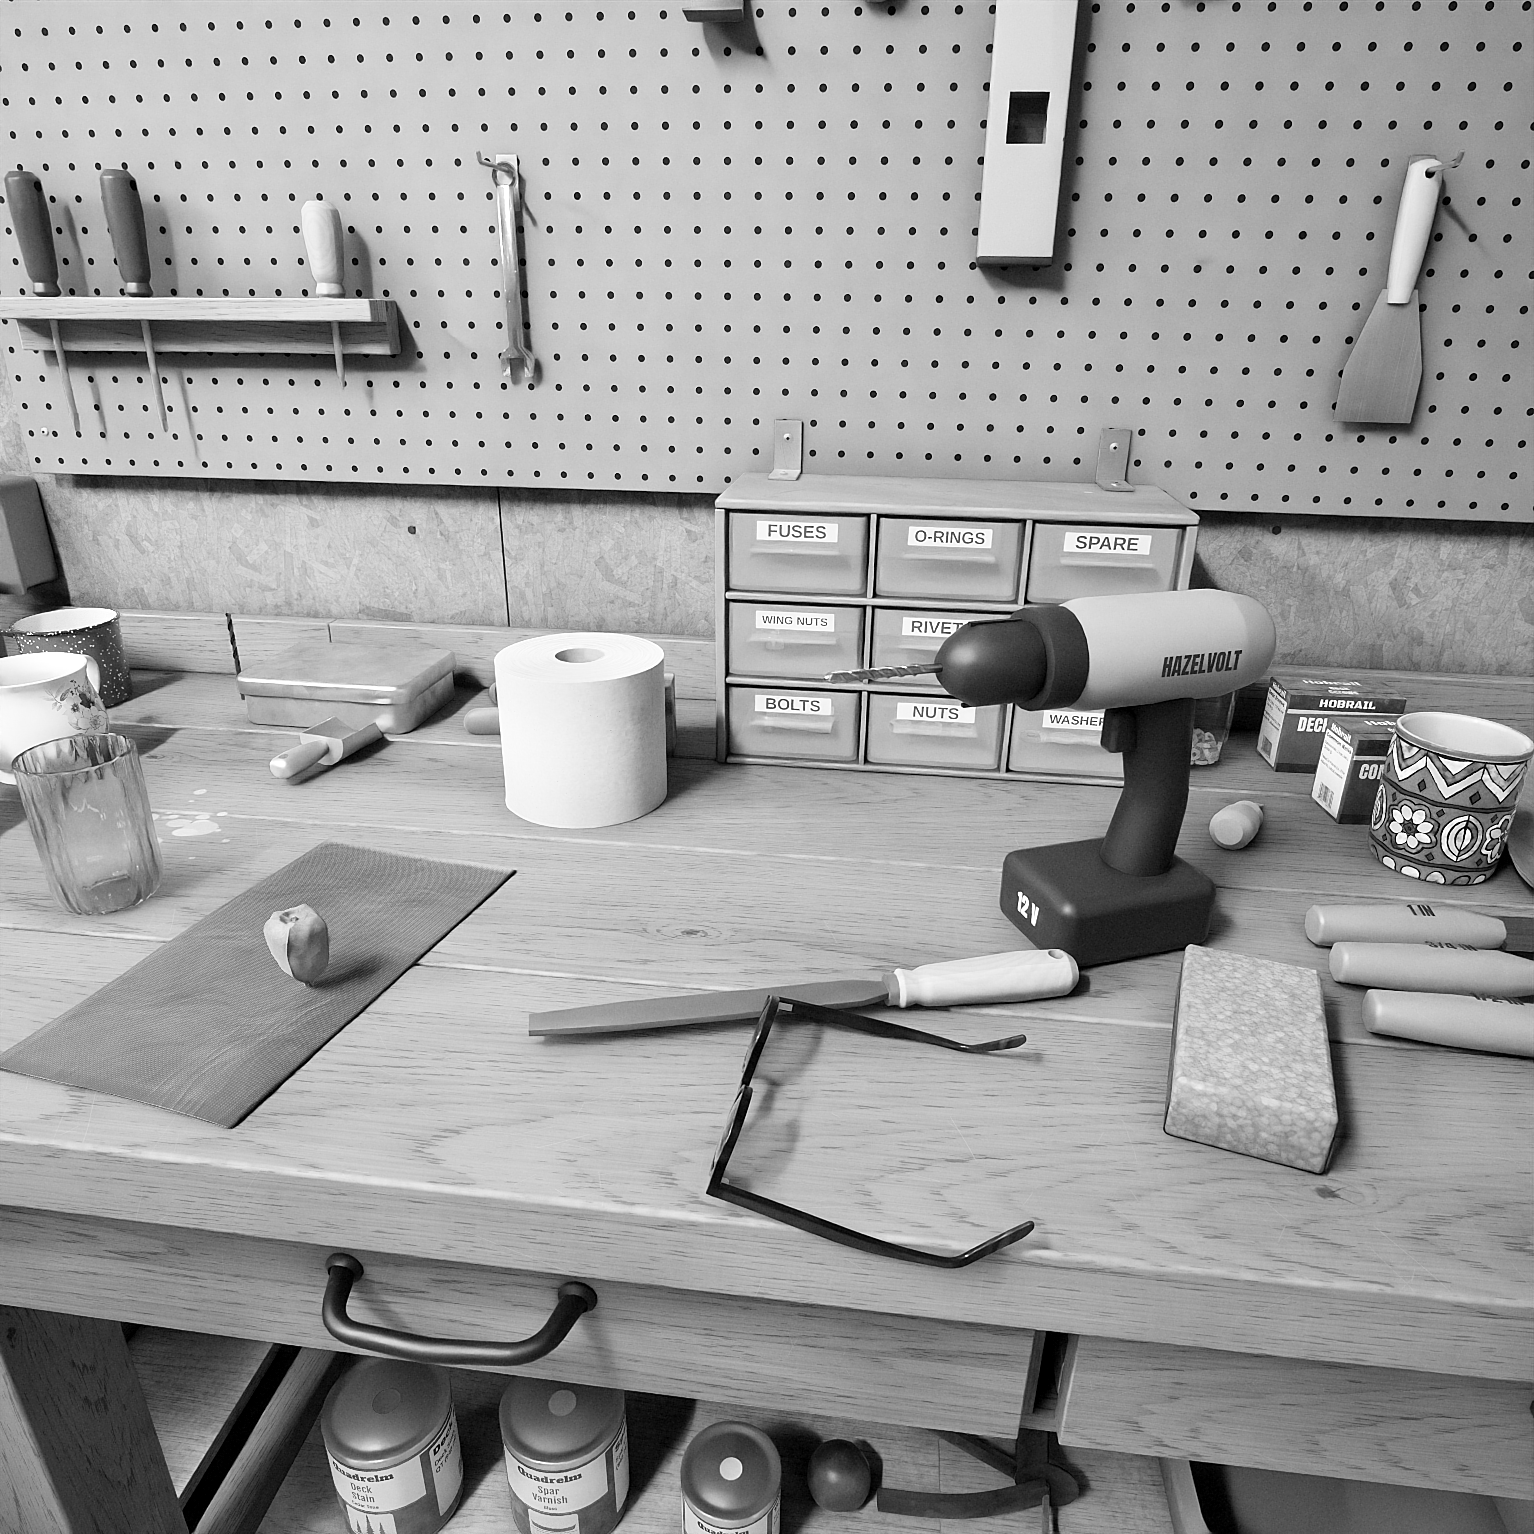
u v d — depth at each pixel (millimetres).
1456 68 772
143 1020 558
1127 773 623
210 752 903
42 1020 562
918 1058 544
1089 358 879
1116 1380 523
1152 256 844
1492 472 873
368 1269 560
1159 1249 433
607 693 746
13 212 900
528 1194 457
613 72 842
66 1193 491
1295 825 800
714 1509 852
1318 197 814
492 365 942
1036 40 777
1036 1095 519
